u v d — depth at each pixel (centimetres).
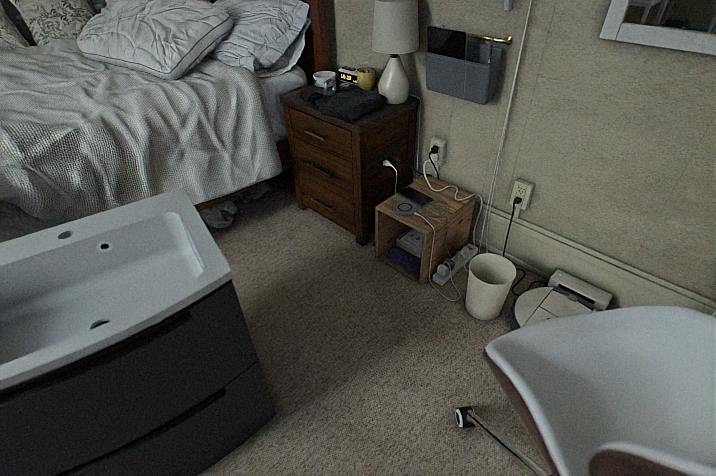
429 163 190.9
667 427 69.6
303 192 208.0
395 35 149.2
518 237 174.0
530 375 73.3
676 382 73.5
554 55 130.9
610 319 86.7
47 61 198.9
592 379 77.0
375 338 152.1
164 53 167.6
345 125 157.4
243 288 173.9
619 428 69.7
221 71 176.0
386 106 167.4
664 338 77.8
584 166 141.3
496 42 141.9
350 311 162.6
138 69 178.8
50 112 146.4
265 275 179.8
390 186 189.7
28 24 224.7
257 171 184.5
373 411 130.1
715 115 110.2
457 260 176.6
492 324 155.8
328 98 170.4
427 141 185.3
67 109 149.8
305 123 177.5
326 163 181.1
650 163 126.7
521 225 169.8
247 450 121.6
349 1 177.8
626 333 82.5
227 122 169.3
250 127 176.3
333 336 153.3
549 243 164.0
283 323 158.7
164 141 153.9
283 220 211.2
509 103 146.1
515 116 150.1
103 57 187.7
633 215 137.8
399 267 180.1
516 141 154.7
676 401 72.0
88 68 189.0
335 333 154.3
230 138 172.3
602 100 127.5
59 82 171.2
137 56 171.9
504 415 128.1
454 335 152.3
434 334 152.9
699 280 133.2
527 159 155.1
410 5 145.0
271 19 182.6
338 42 194.1
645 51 114.1
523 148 154.0
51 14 226.1
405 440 122.8
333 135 167.8
